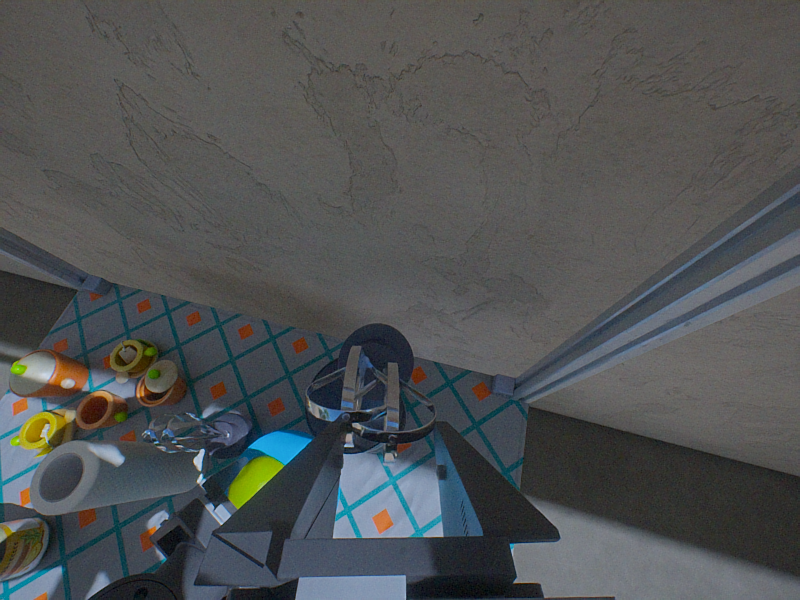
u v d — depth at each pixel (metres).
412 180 0.348
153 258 0.812
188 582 0.269
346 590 0.072
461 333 0.723
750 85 0.203
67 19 0.284
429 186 0.350
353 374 0.151
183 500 0.513
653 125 0.238
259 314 1.043
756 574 1.018
